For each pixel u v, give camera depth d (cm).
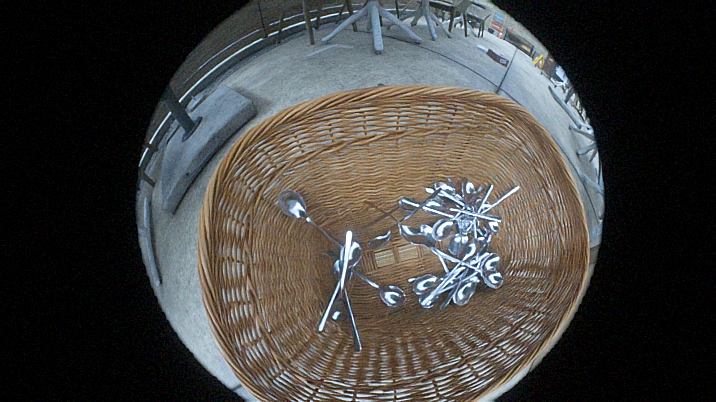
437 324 24.8
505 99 21.3
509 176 31.4
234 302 12.9
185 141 41.6
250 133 16.8
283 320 19.6
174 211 37.1
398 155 28.3
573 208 15.9
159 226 35.1
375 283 32.3
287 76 65.2
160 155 53.6
